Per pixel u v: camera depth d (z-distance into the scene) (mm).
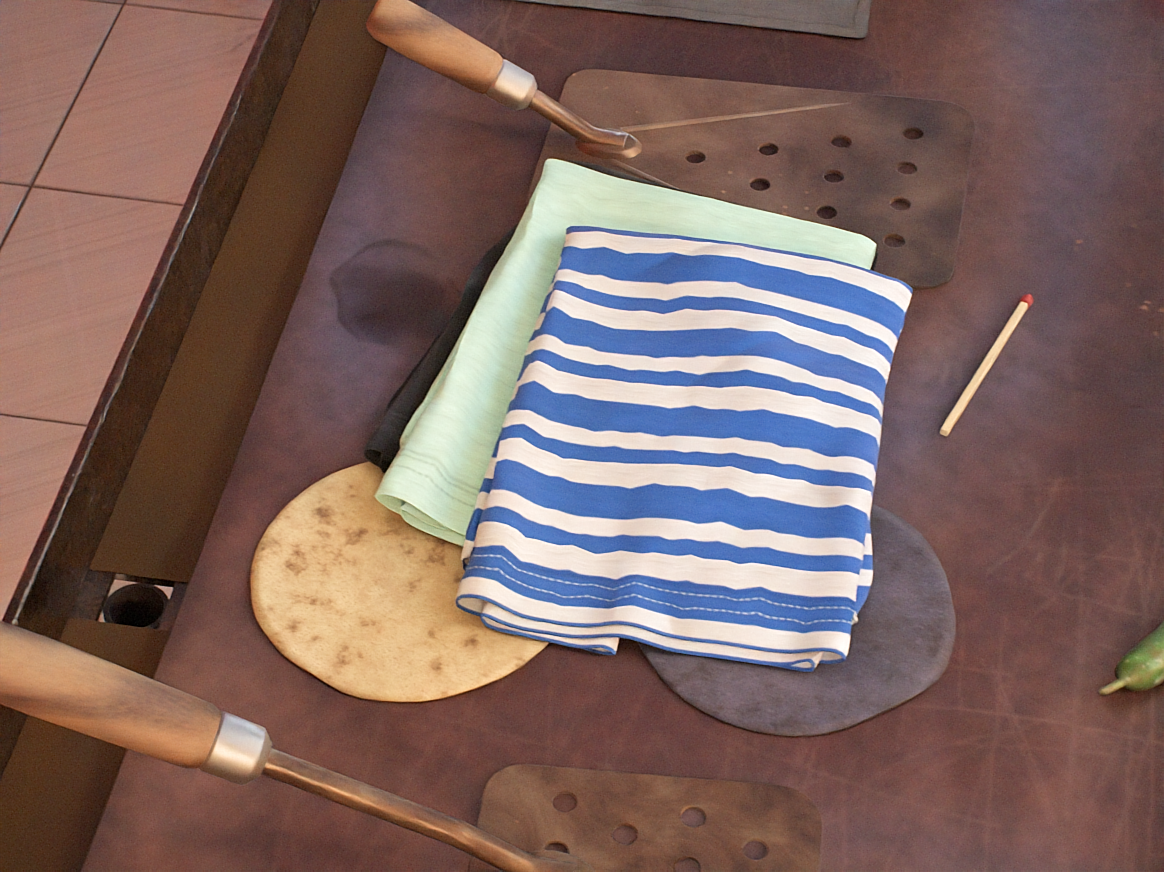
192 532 1003
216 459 1032
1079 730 920
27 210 2636
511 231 1092
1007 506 999
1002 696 930
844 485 968
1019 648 947
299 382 1044
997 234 1118
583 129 1148
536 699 926
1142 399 1044
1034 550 983
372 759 906
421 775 901
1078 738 917
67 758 922
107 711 816
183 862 873
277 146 1175
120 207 2641
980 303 1085
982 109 1182
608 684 932
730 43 1217
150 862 873
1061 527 992
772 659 934
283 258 1120
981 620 957
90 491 978
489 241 1110
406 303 1078
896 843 883
